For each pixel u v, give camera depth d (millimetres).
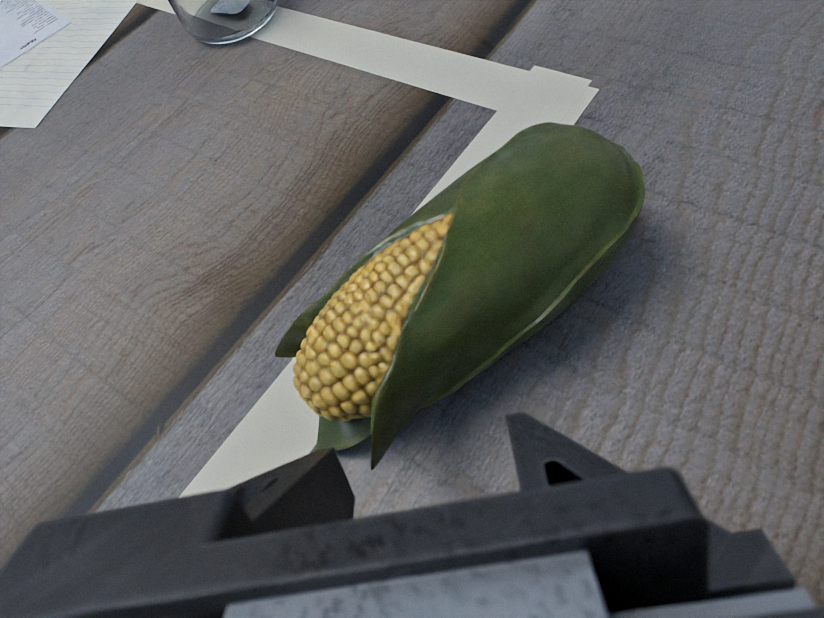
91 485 209
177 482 203
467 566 57
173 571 63
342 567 58
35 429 227
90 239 279
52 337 250
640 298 205
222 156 292
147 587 62
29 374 242
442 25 313
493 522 58
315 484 104
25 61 382
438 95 283
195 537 67
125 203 287
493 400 196
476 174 168
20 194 308
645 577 57
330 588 59
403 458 192
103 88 347
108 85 347
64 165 314
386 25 323
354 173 267
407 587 57
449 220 163
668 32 274
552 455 99
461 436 192
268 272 246
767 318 192
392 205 252
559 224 164
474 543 56
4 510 211
